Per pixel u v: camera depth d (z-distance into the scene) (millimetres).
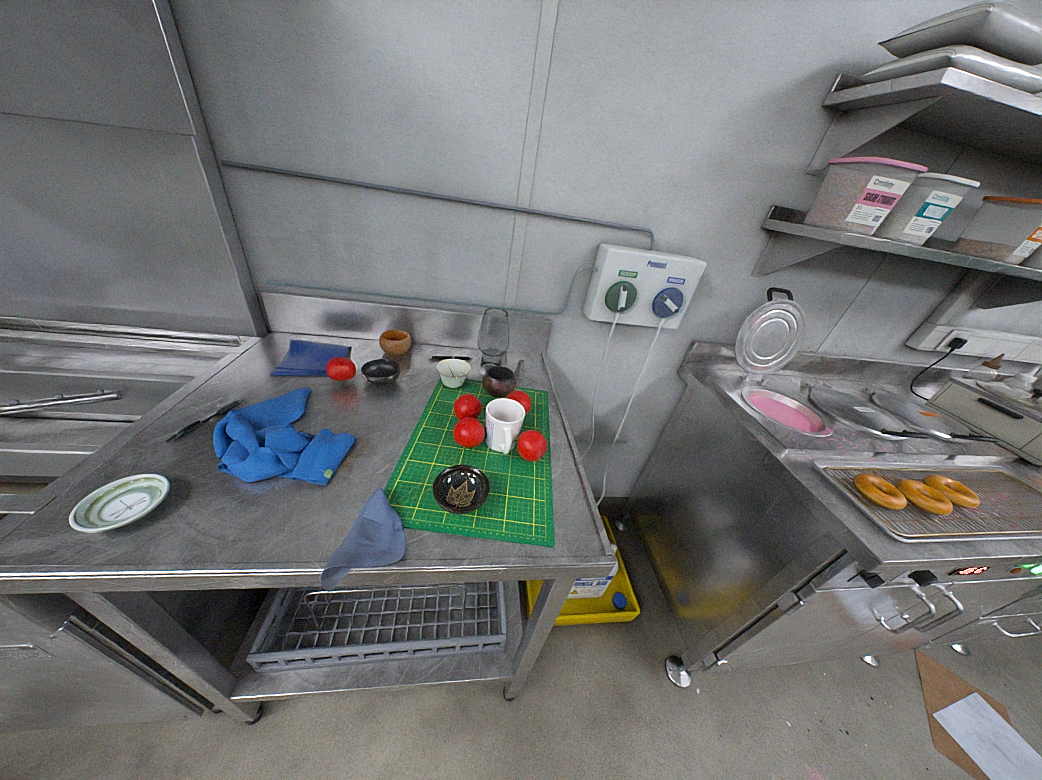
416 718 941
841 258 1013
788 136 813
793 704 1100
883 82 660
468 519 527
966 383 1081
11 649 503
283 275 879
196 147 672
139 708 704
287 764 834
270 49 640
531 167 795
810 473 763
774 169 852
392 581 460
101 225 728
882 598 789
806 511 733
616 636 1195
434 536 497
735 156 827
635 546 1519
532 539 515
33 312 815
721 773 937
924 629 857
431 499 548
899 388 1310
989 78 608
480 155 773
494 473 616
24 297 793
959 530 675
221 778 799
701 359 1159
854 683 1178
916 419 999
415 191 788
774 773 953
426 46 660
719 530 974
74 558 401
